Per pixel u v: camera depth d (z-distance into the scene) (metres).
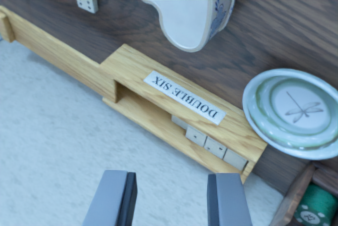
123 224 0.072
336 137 0.290
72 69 0.414
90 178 0.417
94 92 0.486
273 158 0.382
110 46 0.413
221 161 0.386
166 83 0.365
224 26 0.273
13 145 0.428
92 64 0.380
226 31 0.298
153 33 0.354
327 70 0.267
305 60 0.273
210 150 0.386
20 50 0.512
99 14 0.382
